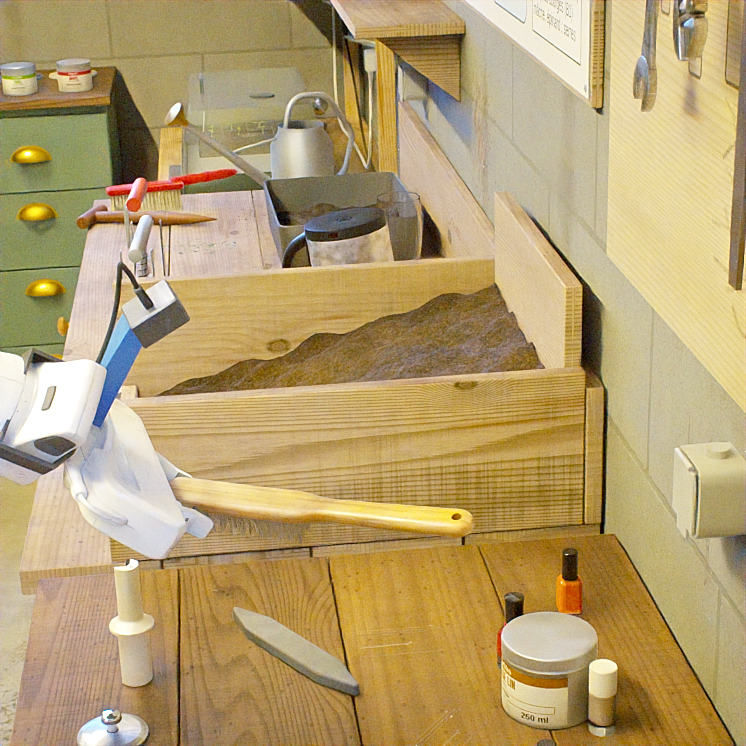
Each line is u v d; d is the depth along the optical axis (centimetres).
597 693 145.8
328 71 444.2
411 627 167.1
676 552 162.6
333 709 153.2
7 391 116.9
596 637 149.4
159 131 445.0
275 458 184.7
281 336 229.1
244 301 226.6
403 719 151.1
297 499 125.9
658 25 147.9
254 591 175.7
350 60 420.6
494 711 151.9
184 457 183.4
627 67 159.7
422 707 152.9
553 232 210.7
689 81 139.7
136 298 122.3
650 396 168.4
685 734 147.2
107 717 148.5
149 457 127.3
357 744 147.6
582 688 148.1
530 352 201.1
